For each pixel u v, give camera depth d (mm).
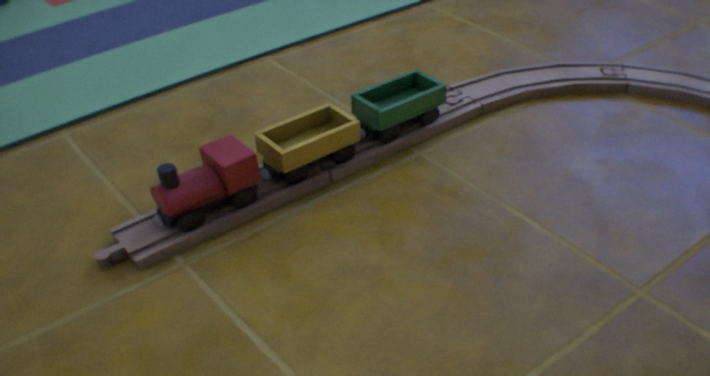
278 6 715
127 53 641
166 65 623
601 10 722
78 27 687
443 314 405
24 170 513
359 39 667
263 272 432
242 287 422
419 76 529
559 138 540
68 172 511
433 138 540
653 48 657
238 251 446
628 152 525
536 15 710
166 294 417
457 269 433
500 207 477
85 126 557
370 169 511
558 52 648
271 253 445
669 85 587
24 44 661
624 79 593
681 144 534
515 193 489
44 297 414
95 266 435
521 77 591
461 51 648
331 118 500
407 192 490
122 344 387
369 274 430
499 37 671
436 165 514
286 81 607
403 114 504
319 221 468
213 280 426
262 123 557
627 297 412
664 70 603
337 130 470
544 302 410
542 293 416
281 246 450
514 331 394
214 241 453
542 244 449
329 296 416
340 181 500
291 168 465
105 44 656
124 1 733
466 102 560
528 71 599
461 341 389
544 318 401
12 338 389
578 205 478
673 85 586
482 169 510
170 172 413
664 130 548
